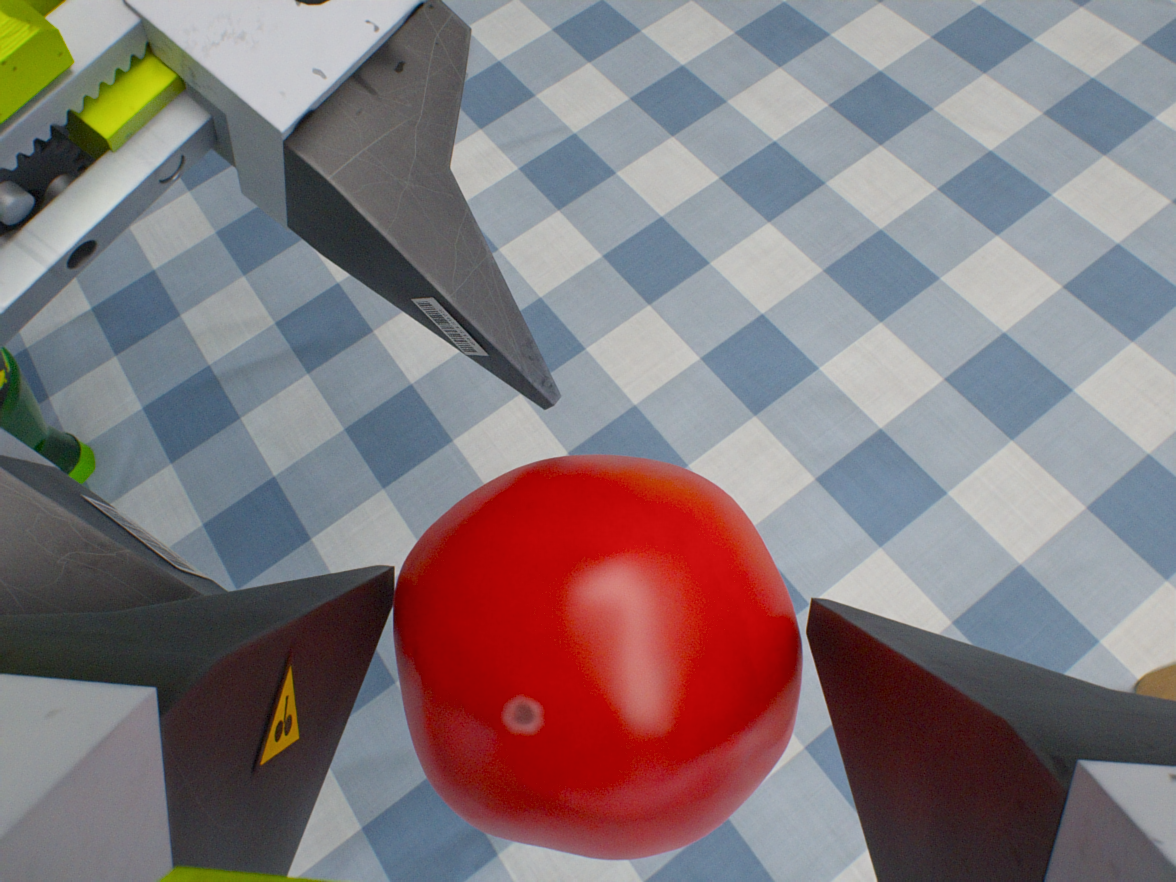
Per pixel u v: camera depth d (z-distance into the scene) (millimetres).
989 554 329
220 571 364
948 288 384
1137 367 356
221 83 108
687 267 405
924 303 382
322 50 113
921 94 436
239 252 442
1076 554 325
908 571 330
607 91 463
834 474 351
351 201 116
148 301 435
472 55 488
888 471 349
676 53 470
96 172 115
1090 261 381
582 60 476
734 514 109
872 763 85
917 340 374
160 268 444
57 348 428
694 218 418
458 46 124
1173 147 404
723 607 96
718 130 441
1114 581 319
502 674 91
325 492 375
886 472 349
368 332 410
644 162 437
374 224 119
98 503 120
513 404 383
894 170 417
